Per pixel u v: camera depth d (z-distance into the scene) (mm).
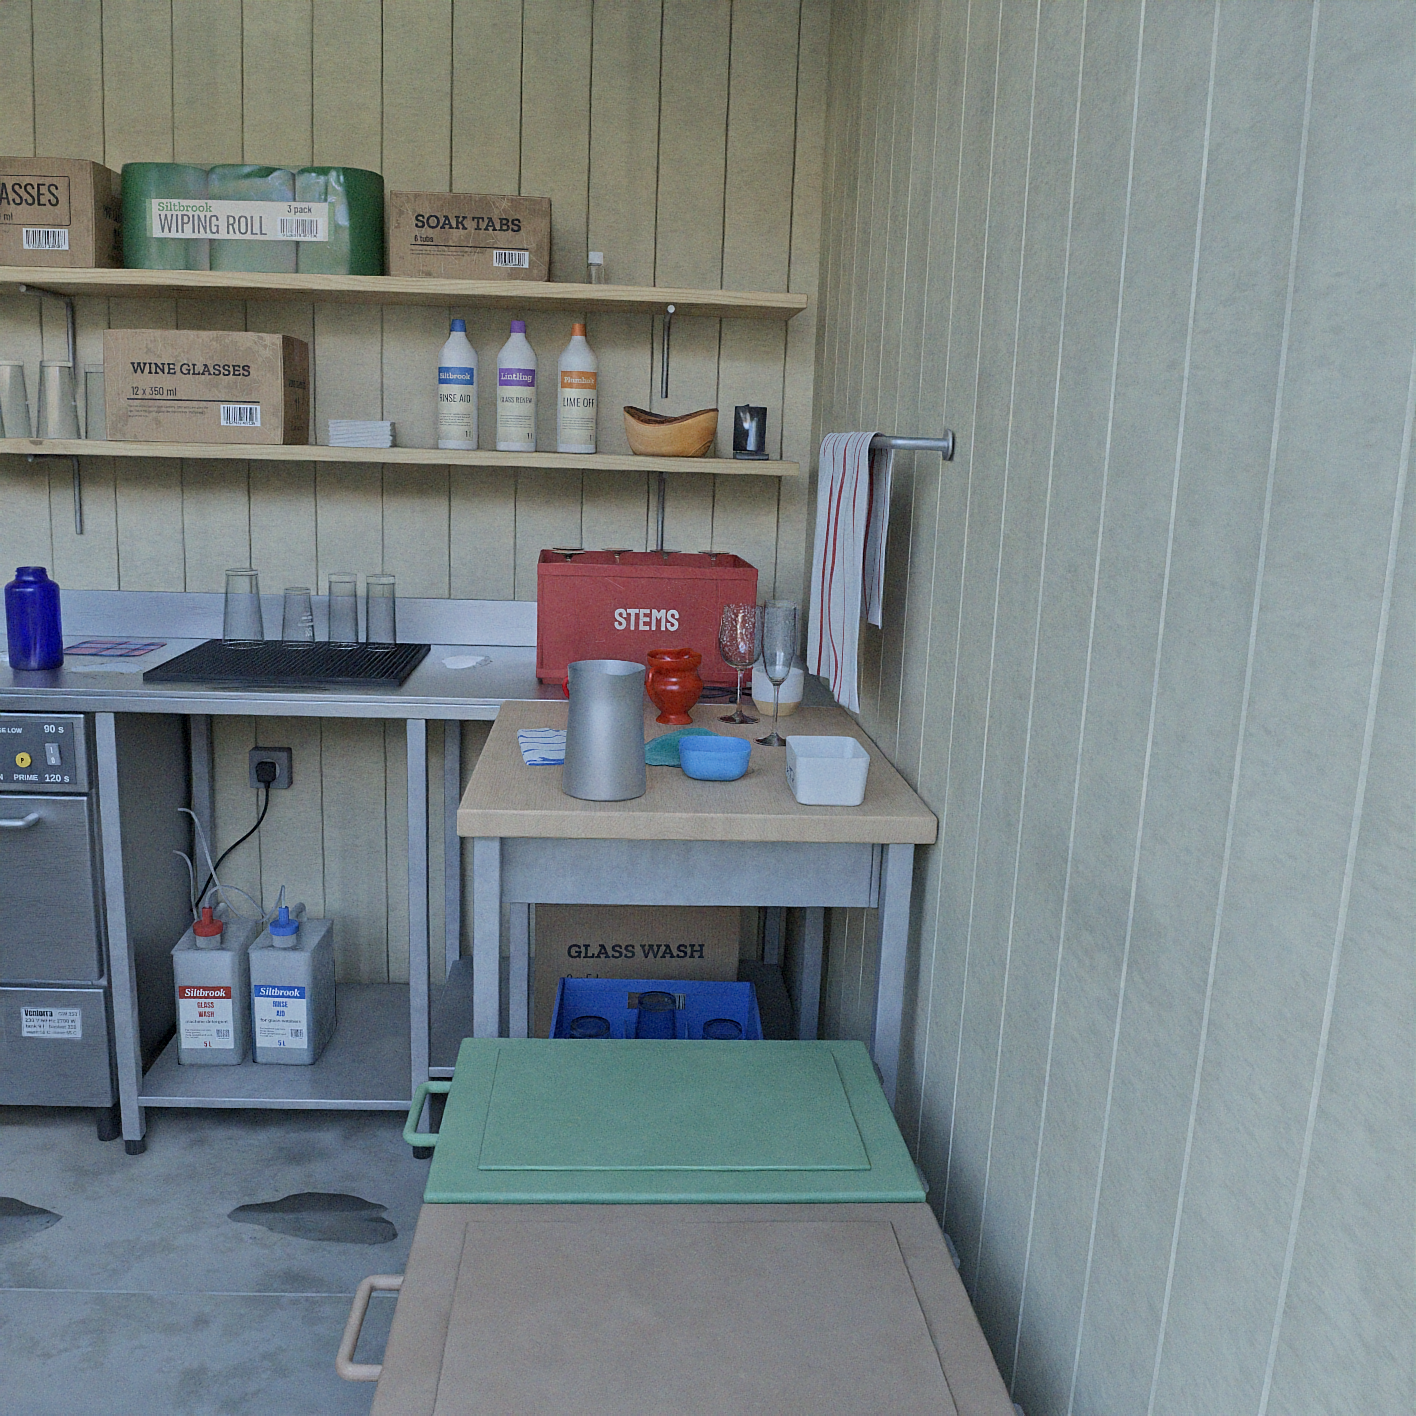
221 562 2821
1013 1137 1336
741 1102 1492
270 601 2828
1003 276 1439
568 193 2714
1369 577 726
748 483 2857
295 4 2606
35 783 2289
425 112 2664
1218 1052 893
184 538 2807
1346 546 750
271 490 2797
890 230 2046
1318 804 775
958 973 1564
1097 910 1126
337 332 2741
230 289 2500
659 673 2109
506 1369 1042
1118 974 1075
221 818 2933
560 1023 2207
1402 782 691
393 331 2747
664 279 2761
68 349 2697
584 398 2634
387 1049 2676
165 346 2470
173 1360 1911
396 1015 2835
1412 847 680
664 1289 1153
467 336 2759
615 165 2708
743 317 2761
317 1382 1883
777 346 2803
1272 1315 805
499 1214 1267
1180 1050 953
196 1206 2305
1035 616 1311
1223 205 910
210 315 2717
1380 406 717
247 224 2469
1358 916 729
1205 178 943
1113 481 1111
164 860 2713
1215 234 922
